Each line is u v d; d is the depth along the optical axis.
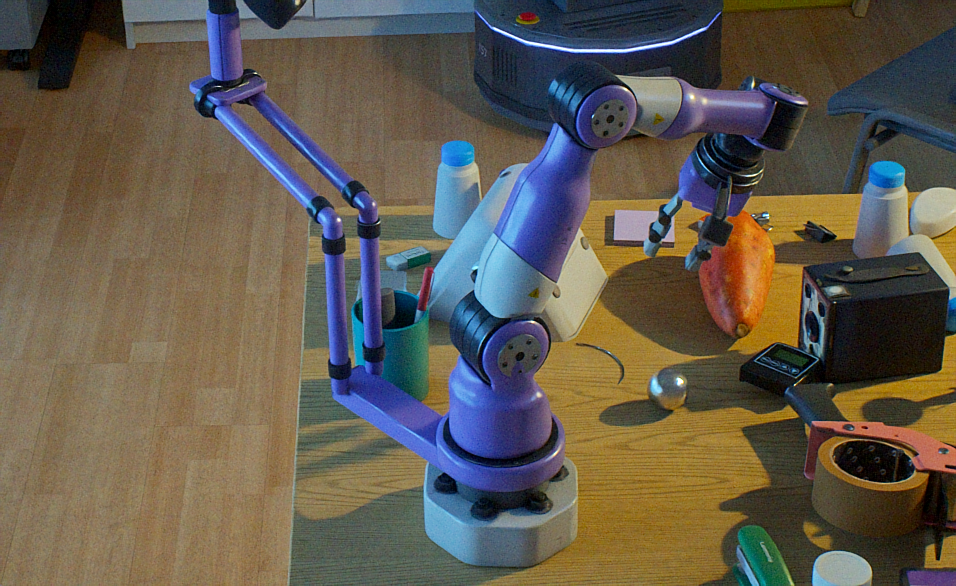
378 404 1.991
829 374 2.120
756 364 2.126
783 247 2.379
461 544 1.901
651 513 1.958
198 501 3.222
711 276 2.227
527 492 1.900
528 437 1.871
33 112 4.498
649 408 2.111
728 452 2.036
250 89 2.093
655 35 4.073
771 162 4.094
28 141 4.374
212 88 2.089
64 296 3.799
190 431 3.392
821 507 1.907
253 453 3.327
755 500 1.966
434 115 4.368
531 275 1.813
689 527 1.936
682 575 1.876
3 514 3.223
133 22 4.756
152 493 3.248
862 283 2.110
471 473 1.878
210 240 3.951
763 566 1.805
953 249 2.352
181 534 3.151
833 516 1.894
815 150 4.127
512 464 1.872
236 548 3.113
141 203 4.099
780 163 4.088
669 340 2.221
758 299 2.201
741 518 1.943
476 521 1.889
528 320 1.835
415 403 1.989
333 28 4.749
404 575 1.899
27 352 3.636
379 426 1.991
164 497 3.237
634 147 4.185
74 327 3.701
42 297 3.800
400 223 2.482
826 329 2.100
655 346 2.212
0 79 4.660
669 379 2.085
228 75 2.088
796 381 2.094
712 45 4.188
